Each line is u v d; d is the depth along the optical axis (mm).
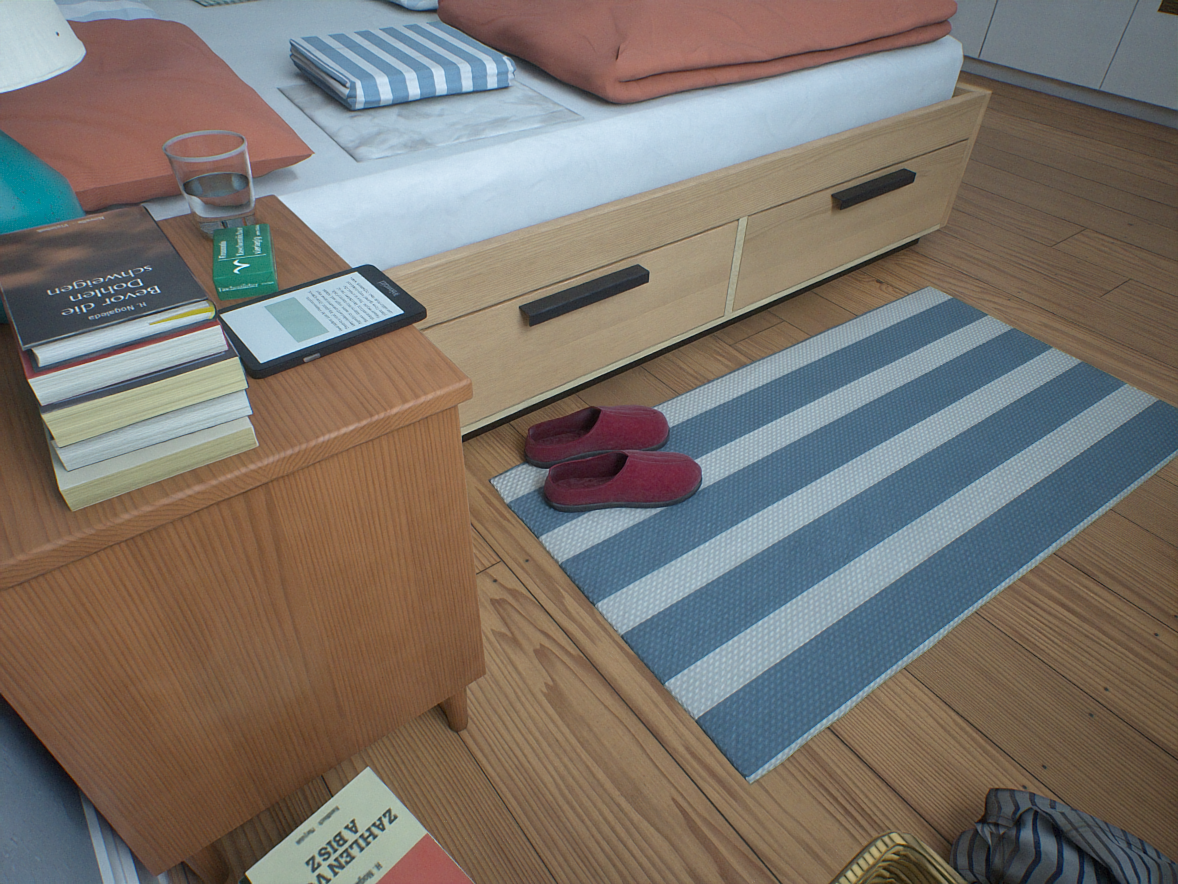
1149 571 1249
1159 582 1232
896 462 1423
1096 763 1002
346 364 667
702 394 1565
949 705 1058
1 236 579
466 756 986
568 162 1278
